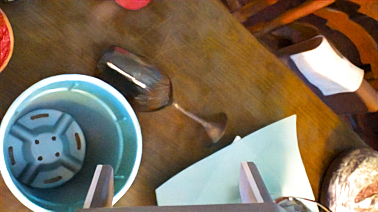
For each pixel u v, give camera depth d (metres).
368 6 1.029
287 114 0.866
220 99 0.777
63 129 0.609
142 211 0.180
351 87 1.060
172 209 0.182
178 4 0.751
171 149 0.708
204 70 0.765
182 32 0.748
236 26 0.819
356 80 1.057
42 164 0.587
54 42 0.622
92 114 0.568
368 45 1.142
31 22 0.607
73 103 0.563
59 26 0.629
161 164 0.695
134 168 0.499
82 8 0.652
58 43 0.625
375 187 0.843
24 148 0.579
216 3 0.798
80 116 0.598
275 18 1.159
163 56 0.721
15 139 0.576
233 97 0.794
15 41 0.592
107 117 0.544
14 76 0.586
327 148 0.920
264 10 1.913
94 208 0.182
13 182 0.426
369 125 2.236
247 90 0.815
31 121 0.590
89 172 0.582
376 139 2.255
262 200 0.208
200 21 0.773
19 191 0.428
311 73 1.080
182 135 0.723
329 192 0.856
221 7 0.804
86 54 0.647
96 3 0.665
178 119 0.723
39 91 0.471
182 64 0.740
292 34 1.995
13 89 0.583
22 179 0.571
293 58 1.083
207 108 0.758
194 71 0.752
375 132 2.258
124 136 0.531
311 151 0.892
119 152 0.535
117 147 0.541
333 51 1.030
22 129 0.578
